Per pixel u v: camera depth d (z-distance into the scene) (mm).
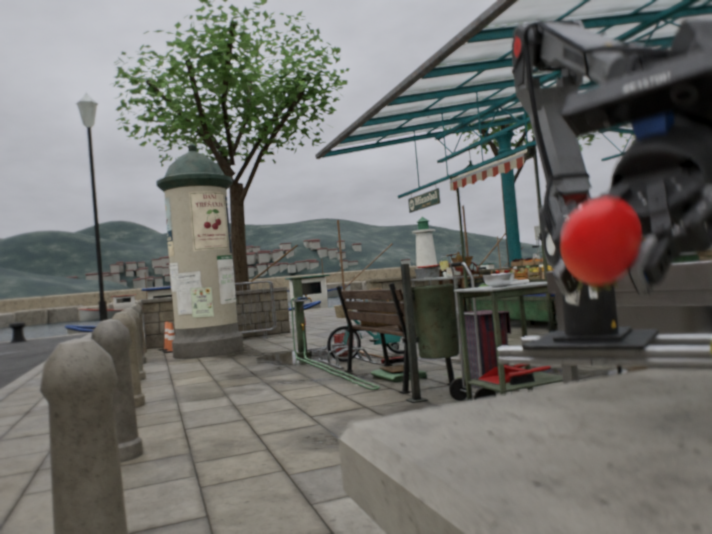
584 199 751
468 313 3795
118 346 3253
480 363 3695
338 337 6893
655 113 444
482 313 3765
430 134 11905
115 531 1781
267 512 2318
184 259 7996
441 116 10599
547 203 716
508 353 732
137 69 13649
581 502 300
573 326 713
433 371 5240
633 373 611
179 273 8024
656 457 356
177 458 3184
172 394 5217
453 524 313
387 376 4948
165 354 8727
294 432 3523
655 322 1828
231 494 2556
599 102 461
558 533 268
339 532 2078
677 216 414
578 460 362
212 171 8178
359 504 462
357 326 5549
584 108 472
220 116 11938
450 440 428
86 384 1743
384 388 4649
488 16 5437
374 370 5257
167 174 8137
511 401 534
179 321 8068
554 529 272
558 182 743
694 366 616
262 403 4473
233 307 8323
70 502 1722
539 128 739
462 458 385
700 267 1583
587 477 333
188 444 3457
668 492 303
